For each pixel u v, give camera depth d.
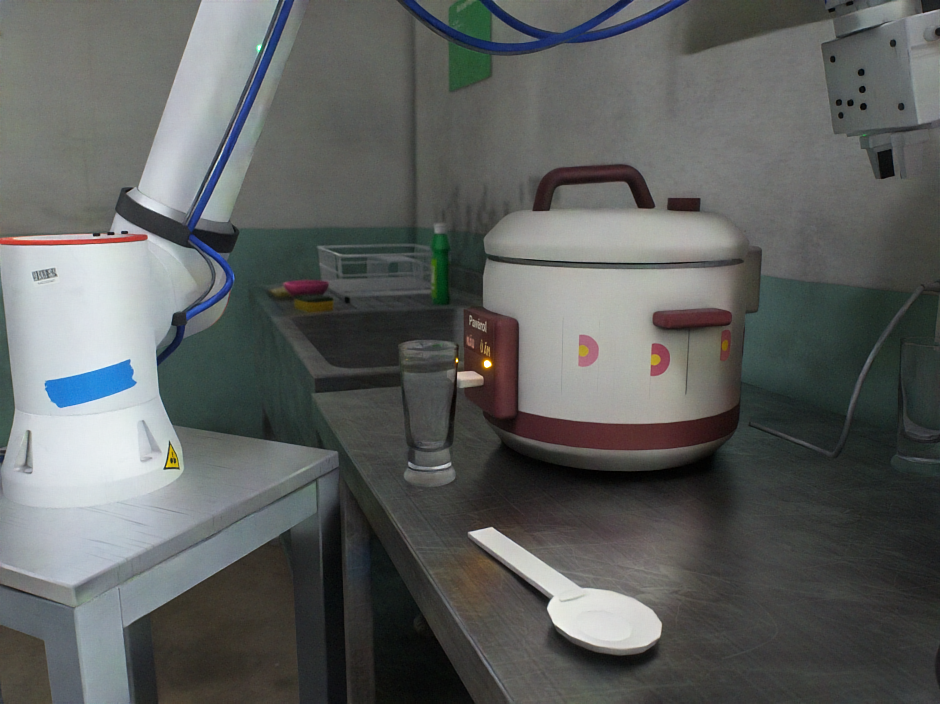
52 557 0.542
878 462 0.795
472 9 2.079
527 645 0.472
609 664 0.452
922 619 0.496
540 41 0.671
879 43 0.660
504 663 0.454
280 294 2.162
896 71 0.649
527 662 0.455
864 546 0.603
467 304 2.024
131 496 0.651
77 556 0.544
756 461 0.800
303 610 0.781
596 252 0.700
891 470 0.771
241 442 0.801
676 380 0.720
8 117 2.275
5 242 0.616
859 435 0.885
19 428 0.644
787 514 0.666
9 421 2.416
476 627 0.493
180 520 0.607
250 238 2.559
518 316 0.753
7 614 0.541
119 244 0.636
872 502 0.690
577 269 0.711
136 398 0.664
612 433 0.725
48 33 2.270
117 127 2.375
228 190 0.771
